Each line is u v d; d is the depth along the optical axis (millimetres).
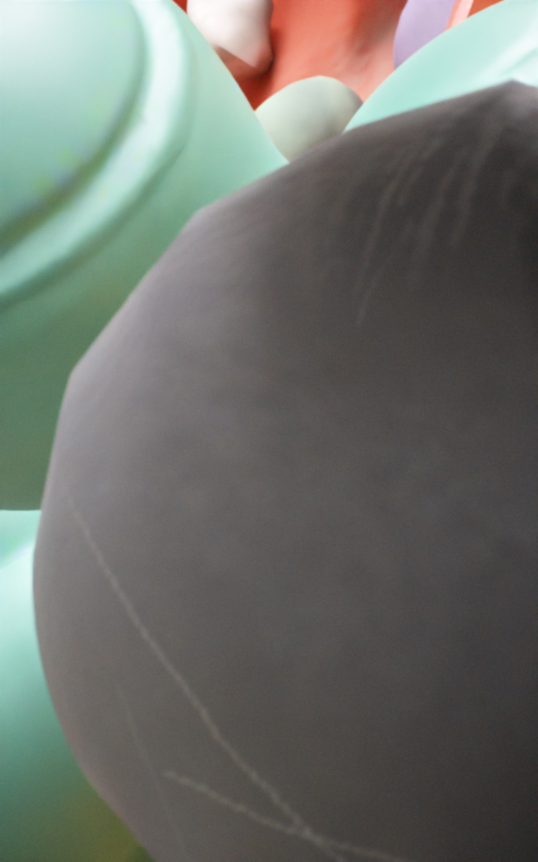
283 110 318
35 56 169
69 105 168
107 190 168
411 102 205
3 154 166
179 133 172
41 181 166
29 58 169
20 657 241
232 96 181
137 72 172
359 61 350
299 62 374
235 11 378
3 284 166
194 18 381
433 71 204
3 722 241
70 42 170
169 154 171
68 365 171
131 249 169
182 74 174
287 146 316
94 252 168
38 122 167
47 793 242
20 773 241
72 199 168
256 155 181
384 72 339
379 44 346
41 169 166
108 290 169
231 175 177
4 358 168
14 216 166
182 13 183
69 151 167
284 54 383
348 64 354
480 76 196
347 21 364
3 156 166
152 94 173
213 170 174
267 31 383
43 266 166
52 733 241
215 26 376
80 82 169
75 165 167
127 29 174
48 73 168
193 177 172
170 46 176
